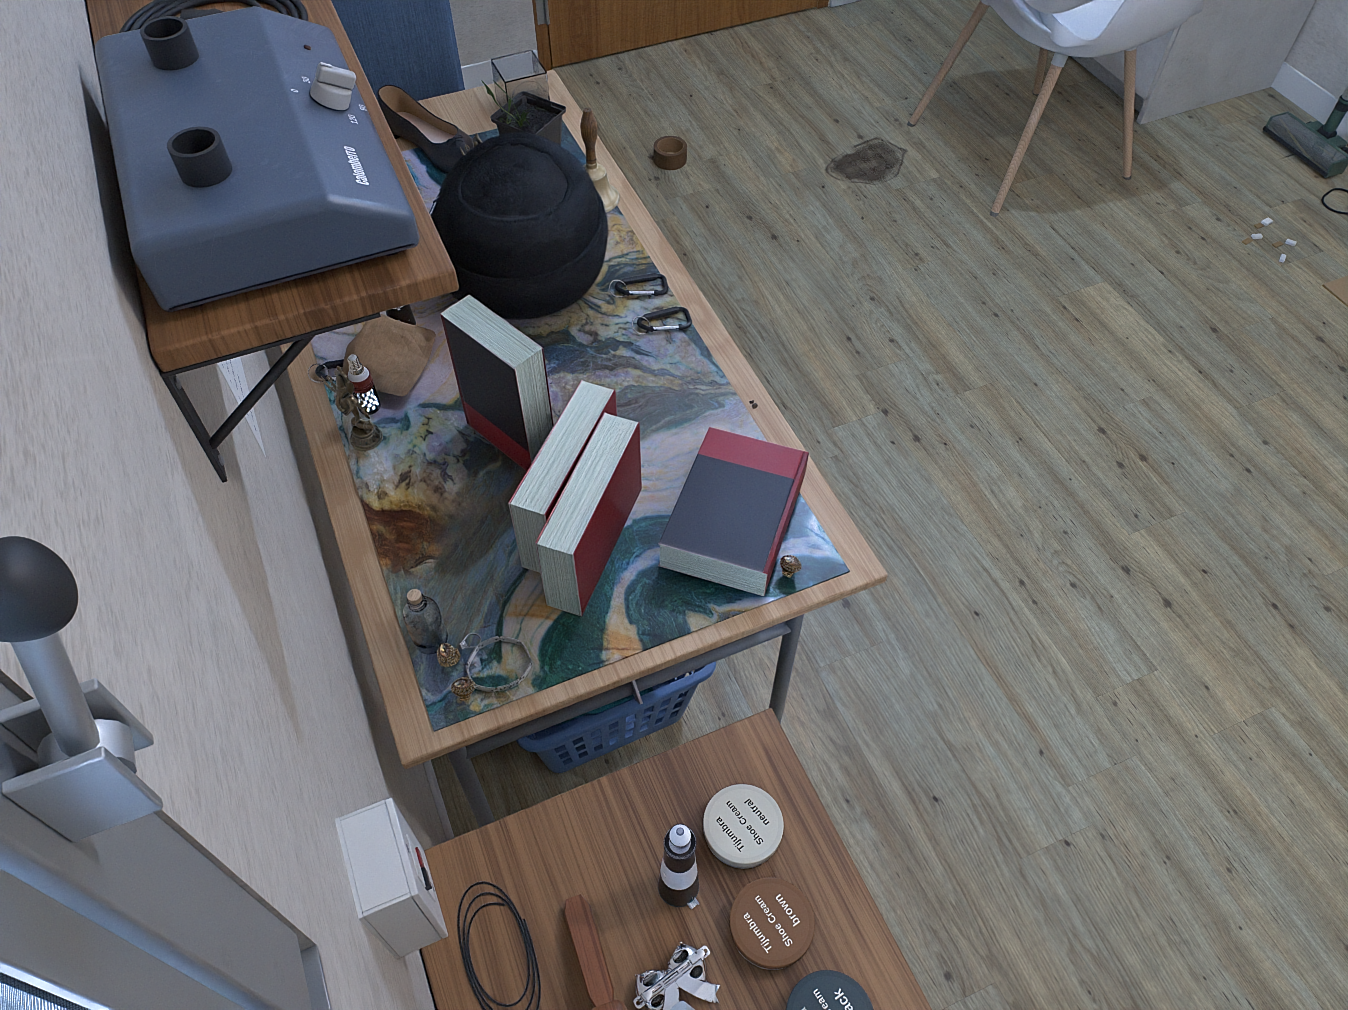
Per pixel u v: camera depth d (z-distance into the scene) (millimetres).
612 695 1393
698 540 1186
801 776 1015
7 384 370
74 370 463
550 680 1139
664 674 1412
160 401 628
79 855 299
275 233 633
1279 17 2939
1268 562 2121
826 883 953
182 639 488
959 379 2427
